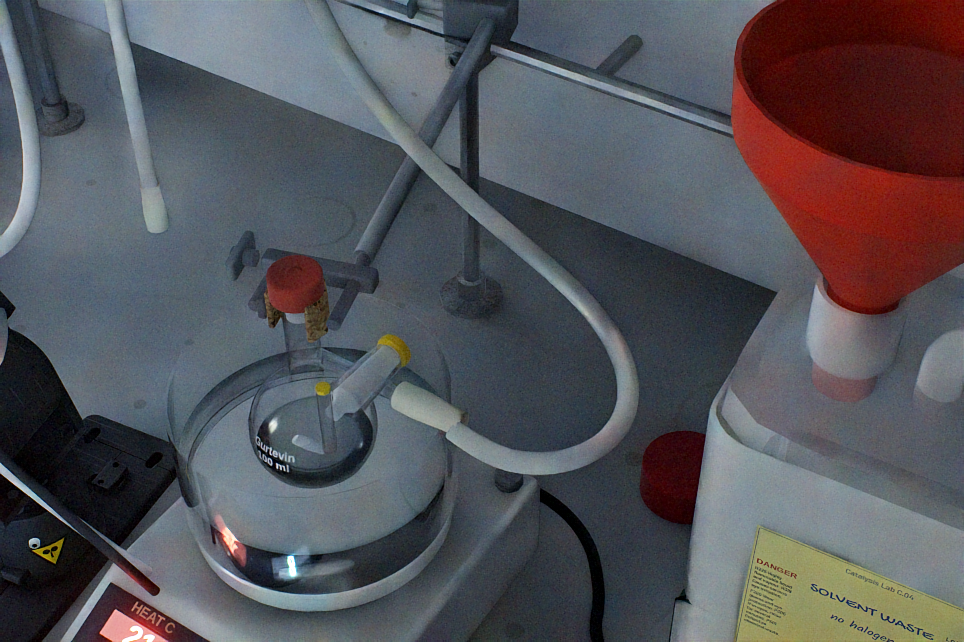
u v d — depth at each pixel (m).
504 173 0.996
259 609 0.721
